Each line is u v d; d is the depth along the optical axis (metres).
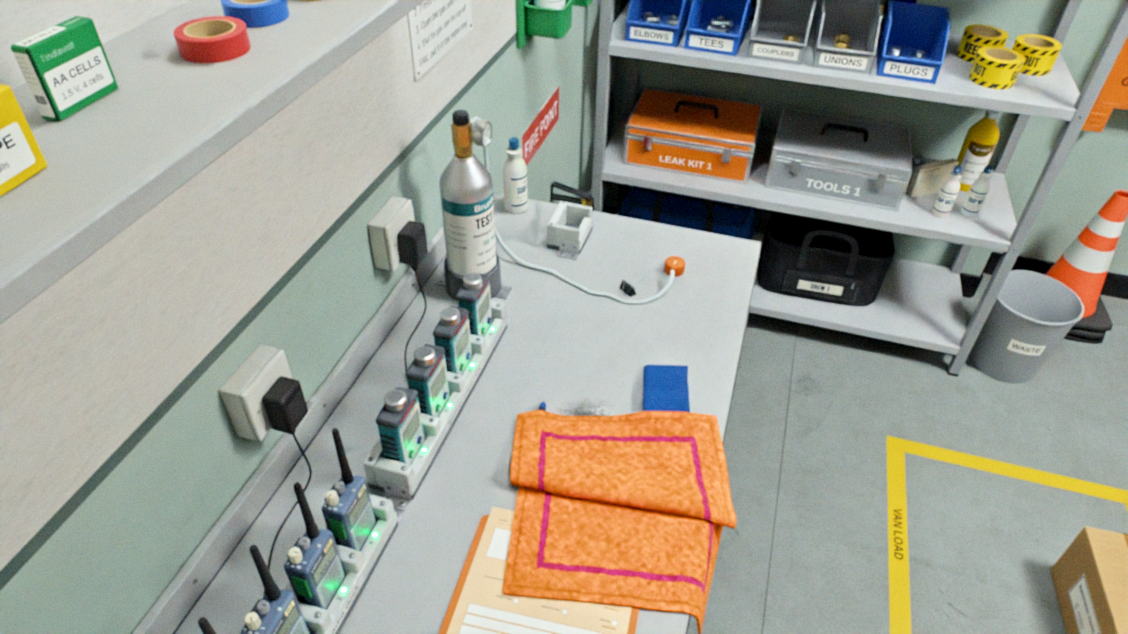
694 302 1.405
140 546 0.851
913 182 2.355
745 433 2.340
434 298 1.394
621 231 1.570
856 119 2.581
